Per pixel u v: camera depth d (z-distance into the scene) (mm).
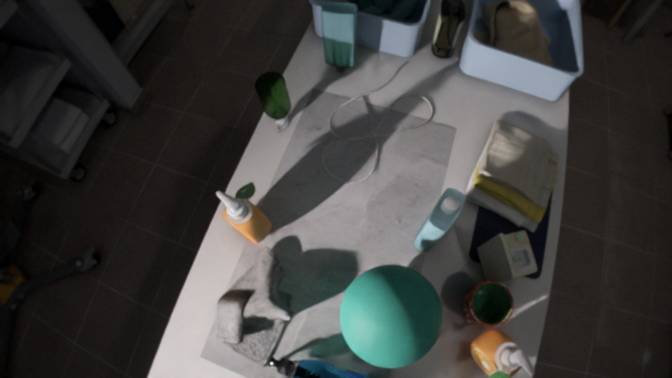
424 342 538
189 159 1736
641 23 1807
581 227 1558
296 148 837
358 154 828
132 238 1594
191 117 1826
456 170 808
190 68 1950
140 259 1557
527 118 855
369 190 795
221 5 2136
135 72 1963
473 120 855
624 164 1670
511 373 560
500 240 618
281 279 699
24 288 1405
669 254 1484
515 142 803
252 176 815
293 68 924
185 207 1645
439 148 829
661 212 1566
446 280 720
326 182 805
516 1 868
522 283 711
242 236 765
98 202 1665
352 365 665
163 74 1944
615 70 1901
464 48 874
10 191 1705
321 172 814
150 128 1812
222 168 1713
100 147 1782
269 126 862
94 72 1511
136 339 1425
